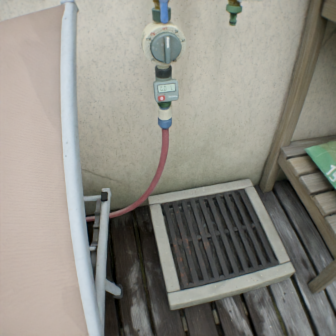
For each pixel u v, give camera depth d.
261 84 0.763
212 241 0.860
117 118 0.756
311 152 0.808
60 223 0.375
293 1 0.578
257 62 0.705
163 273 0.786
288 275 0.773
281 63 0.718
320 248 0.883
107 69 0.641
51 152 0.370
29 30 0.361
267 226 0.886
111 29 0.568
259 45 0.665
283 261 0.791
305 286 0.788
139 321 0.741
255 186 1.103
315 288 0.745
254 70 0.723
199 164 0.969
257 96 0.794
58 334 0.387
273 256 0.806
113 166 0.891
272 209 1.018
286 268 0.772
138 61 0.643
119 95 0.704
